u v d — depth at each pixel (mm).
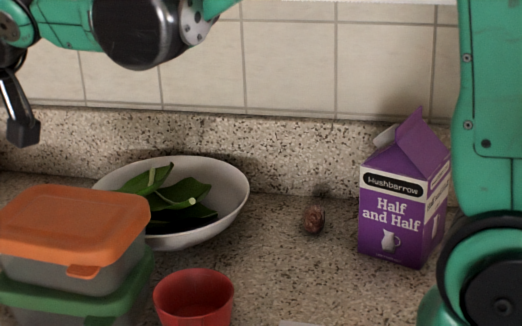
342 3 697
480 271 271
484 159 272
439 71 704
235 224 747
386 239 655
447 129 719
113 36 334
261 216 760
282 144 774
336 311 599
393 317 587
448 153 651
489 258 272
